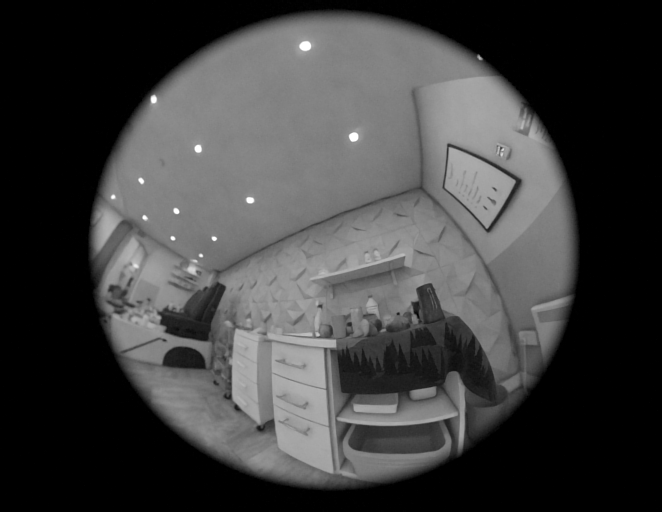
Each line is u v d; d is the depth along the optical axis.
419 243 0.954
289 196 1.363
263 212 1.508
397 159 1.008
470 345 0.155
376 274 1.008
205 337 0.894
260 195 1.284
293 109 0.589
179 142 0.404
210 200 1.151
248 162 0.917
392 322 0.380
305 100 0.536
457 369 0.159
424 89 0.297
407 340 0.274
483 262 0.570
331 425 0.178
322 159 1.030
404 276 0.893
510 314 0.262
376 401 0.277
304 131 0.775
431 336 0.243
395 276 0.923
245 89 0.324
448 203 0.872
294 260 1.591
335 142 0.889
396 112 0.600
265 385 0.444
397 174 1.160
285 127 0.716
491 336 0.303
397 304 0.791
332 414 0.213
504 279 0.357
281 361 0.373
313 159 1.021
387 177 1.203
